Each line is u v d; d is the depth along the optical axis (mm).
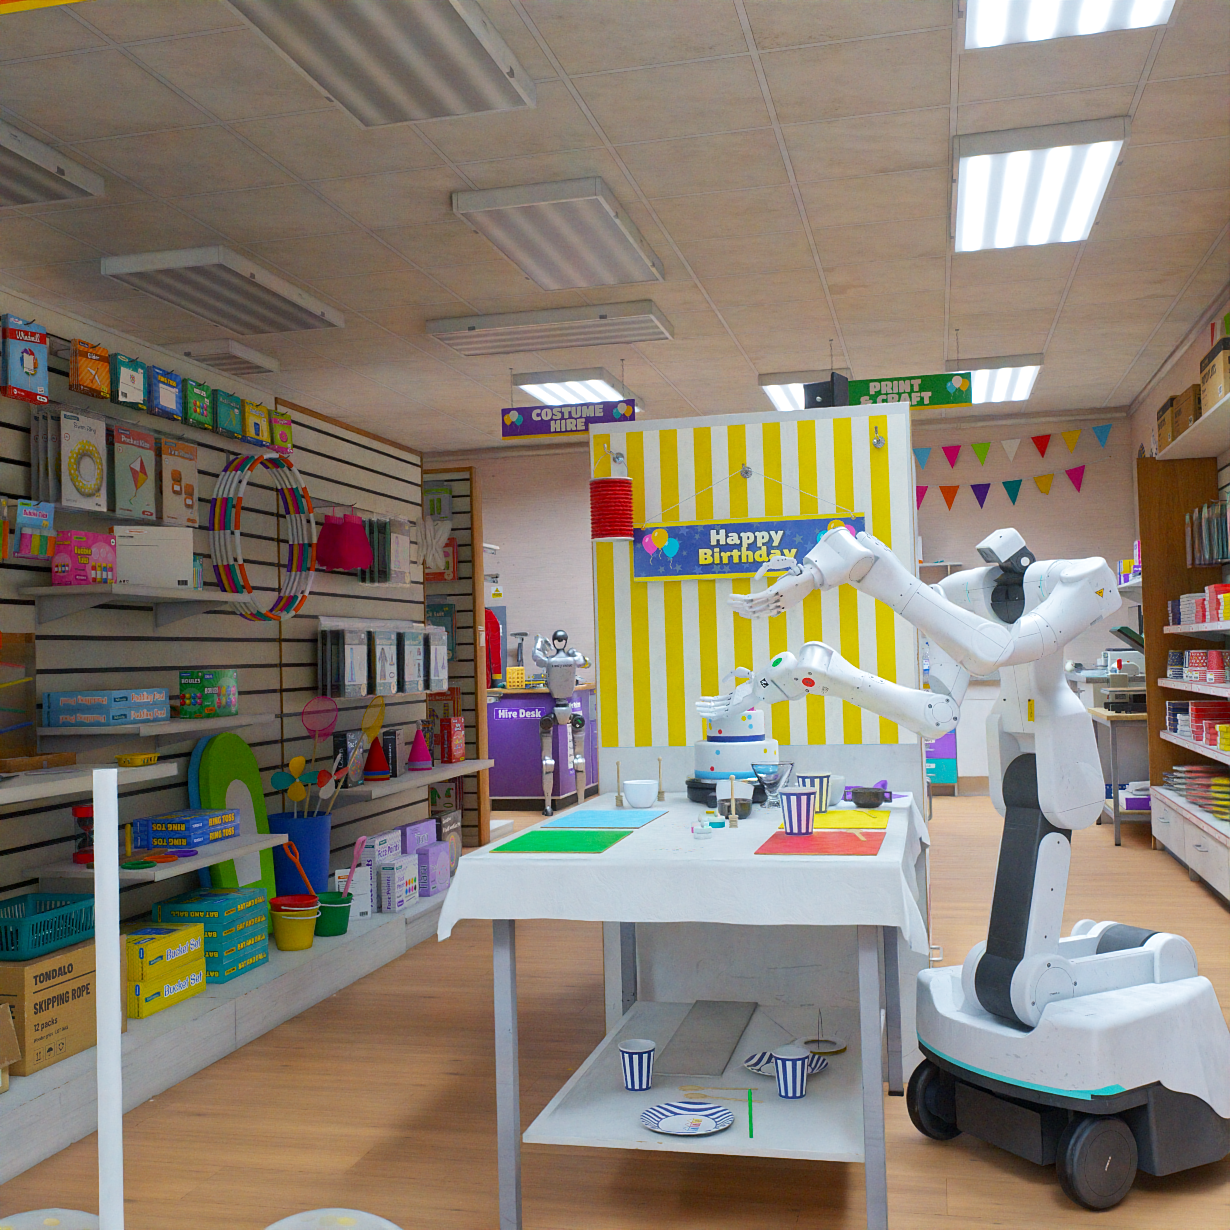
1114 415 10469
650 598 3677
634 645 3684
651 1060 2809
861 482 3552
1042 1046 2708
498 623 11492
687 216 5667
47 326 4032
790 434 3600
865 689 3052
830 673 3044
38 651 3938
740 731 3329
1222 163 5213
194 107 4428
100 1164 896
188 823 4185
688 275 6548
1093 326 7833
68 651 4075
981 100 4548
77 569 3870
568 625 11480
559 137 4769
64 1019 3381
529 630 11560
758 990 3579
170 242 5822
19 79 4183
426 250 6035
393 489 6588
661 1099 2750
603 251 5876
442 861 5857
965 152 4840
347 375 8601
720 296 6949
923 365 8782
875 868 2349
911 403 7866
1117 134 4720
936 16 3934
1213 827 5632
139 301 6740
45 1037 3312
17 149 4546
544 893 2487
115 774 910
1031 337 8069
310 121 4568
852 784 3537
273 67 4149
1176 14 3795
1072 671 10019
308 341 7669
